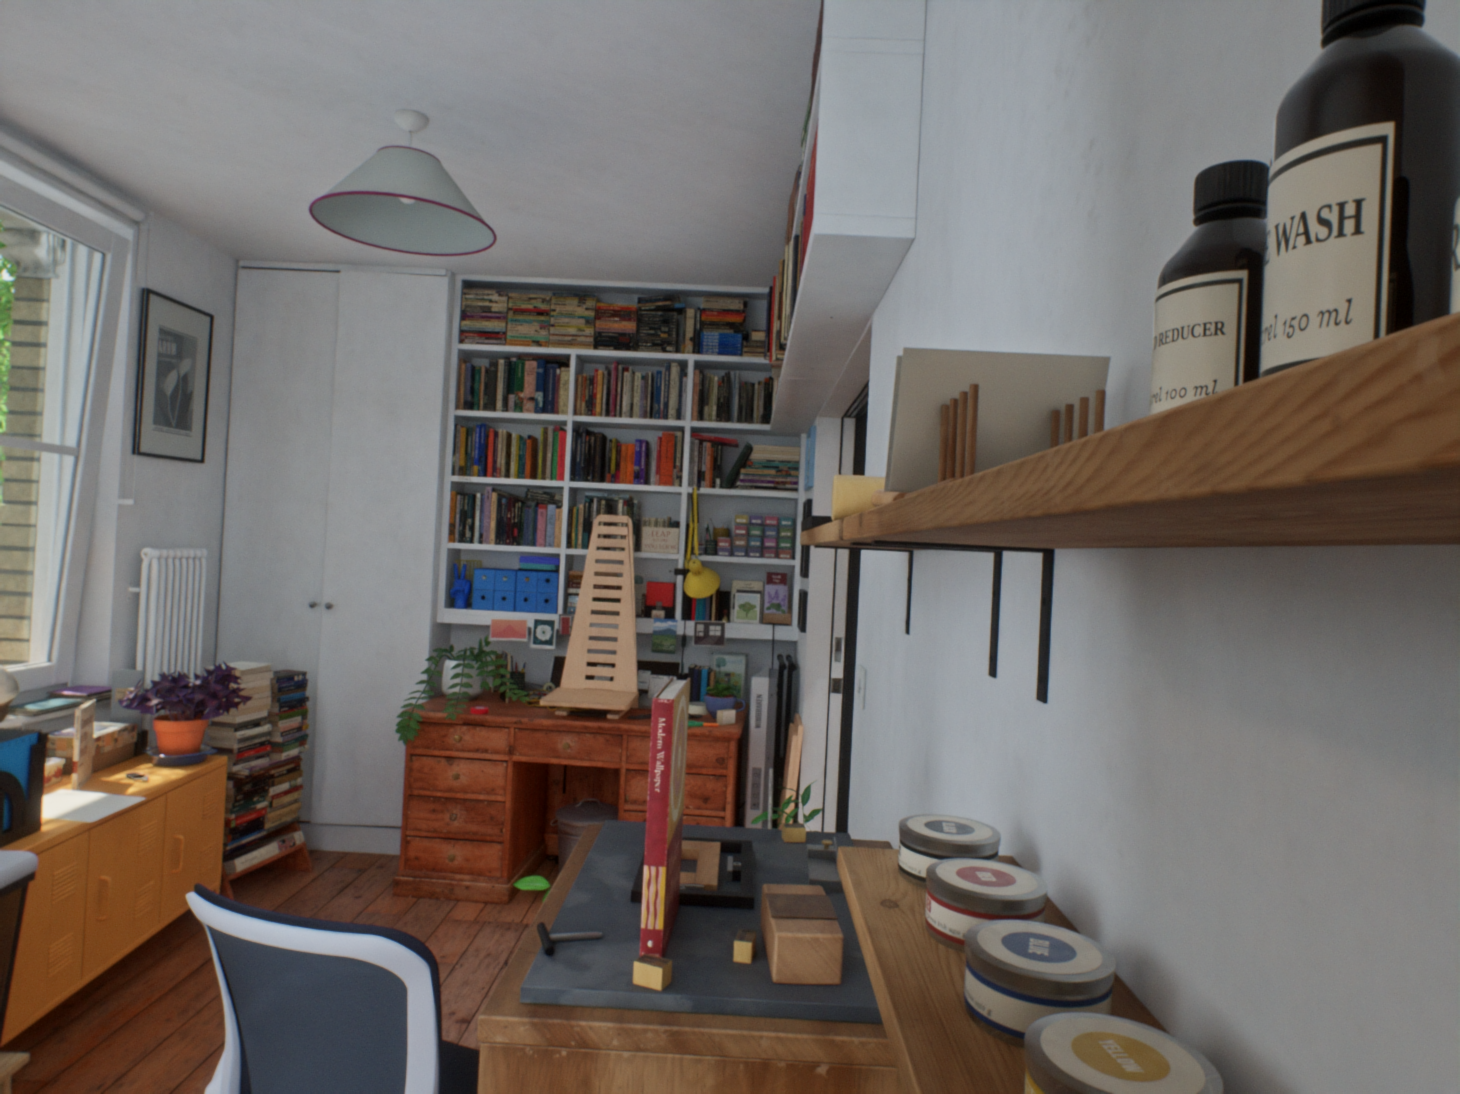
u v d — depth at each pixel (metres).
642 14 2.170
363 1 2.174
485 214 3.560
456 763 3.796
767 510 4.562
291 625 4.292
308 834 4.288
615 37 2.274
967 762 1.089
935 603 1.312
